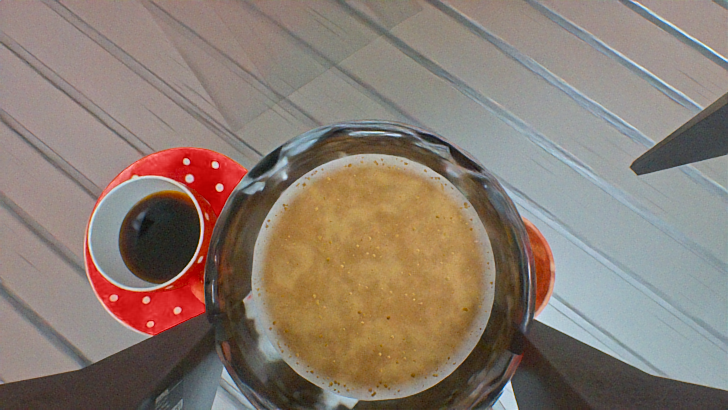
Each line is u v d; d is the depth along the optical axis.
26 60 0.426
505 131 0.398
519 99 0.404
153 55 0.413
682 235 0.385
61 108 0.404
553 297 0.384
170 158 0.376
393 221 0.128
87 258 0.358
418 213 0.127
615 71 0.408
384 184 0.129
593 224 0.383
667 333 0.366
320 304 0.127
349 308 0.127
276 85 0.407
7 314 0.372
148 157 0.373
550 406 0.087
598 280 0.374
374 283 0.127
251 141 0.398
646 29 0.416
